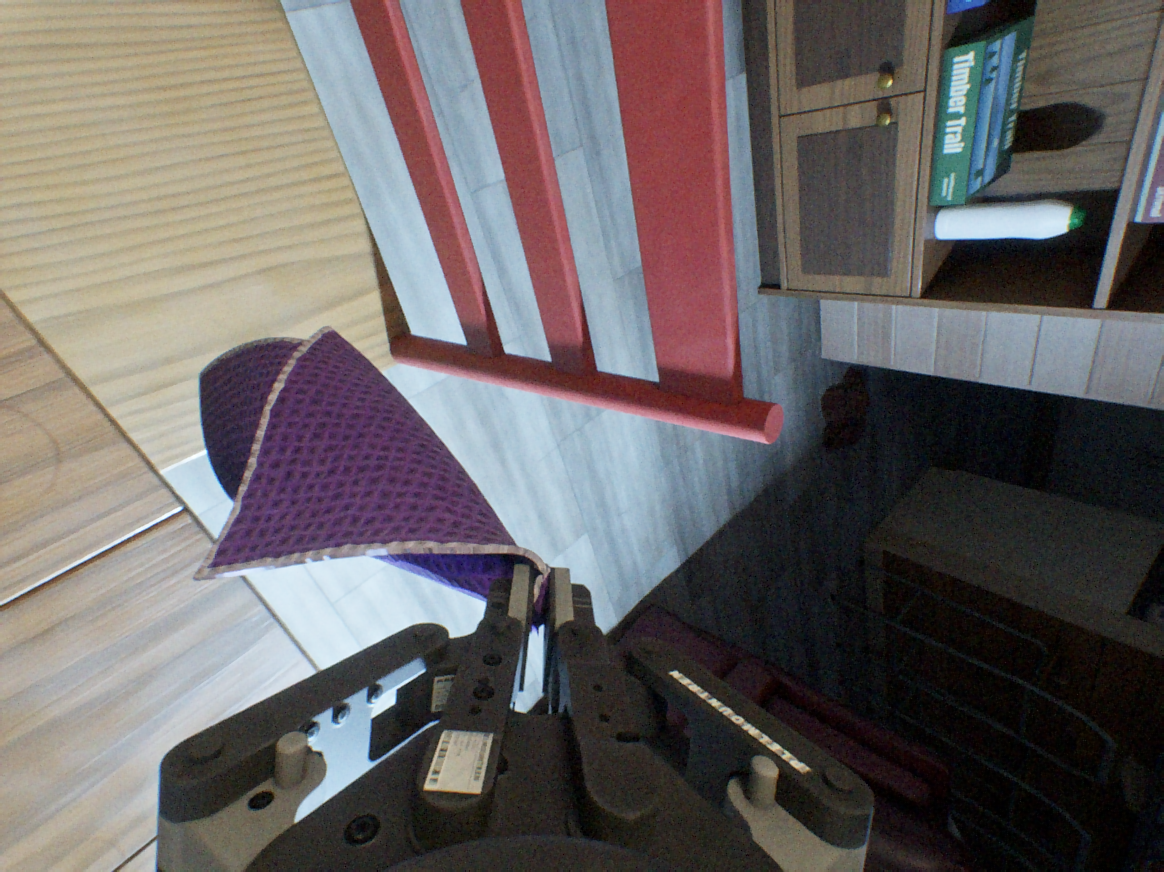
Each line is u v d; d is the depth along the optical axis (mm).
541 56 1204
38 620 308
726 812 120
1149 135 1133
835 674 3185
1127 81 1348
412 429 265
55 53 474
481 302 548
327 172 603
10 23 458
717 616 2251
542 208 436
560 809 103
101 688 333
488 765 99
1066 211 1313
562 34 1222
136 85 505
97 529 312
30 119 474
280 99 566
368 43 472
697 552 2052
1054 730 2809
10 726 314
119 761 349
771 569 2439
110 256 519
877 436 2765
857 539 2931
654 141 353
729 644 1721
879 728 1451
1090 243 1524
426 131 480
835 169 1523
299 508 236
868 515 2941
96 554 317
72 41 478
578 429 1530
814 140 1524
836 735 1470
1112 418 4097
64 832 342
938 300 1513
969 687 3034
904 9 1276
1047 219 1331
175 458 584
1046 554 2714
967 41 1283
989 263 1599
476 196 1185
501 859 64
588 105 1301
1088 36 1353
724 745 128
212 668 366
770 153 1643
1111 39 1333
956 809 3655
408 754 112
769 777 116
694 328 399
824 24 1387
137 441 562
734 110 1596
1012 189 1572
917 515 3051
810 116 1506
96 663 329
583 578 1696
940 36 1260
